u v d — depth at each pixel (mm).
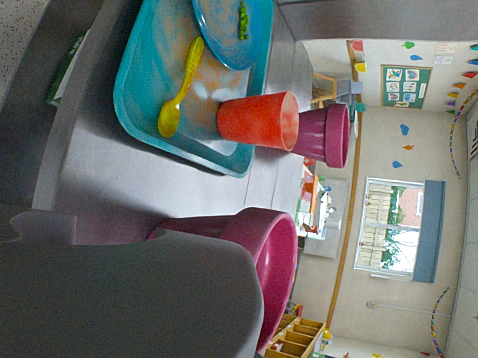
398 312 3390
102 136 223
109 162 232
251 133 333
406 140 3881
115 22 213
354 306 3747
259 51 441
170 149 269
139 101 248
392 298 3494
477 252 2594
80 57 221
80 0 494
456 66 2522
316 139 565
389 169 3944
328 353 3049
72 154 200
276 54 531
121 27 220
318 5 493
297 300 4193
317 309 4007
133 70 234
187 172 328
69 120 200
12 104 420
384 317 3476
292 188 693
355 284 3827
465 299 2666
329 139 540
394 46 2654
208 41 304
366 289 3726
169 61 274
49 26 450
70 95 210
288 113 364
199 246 68
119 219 248
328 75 3721
